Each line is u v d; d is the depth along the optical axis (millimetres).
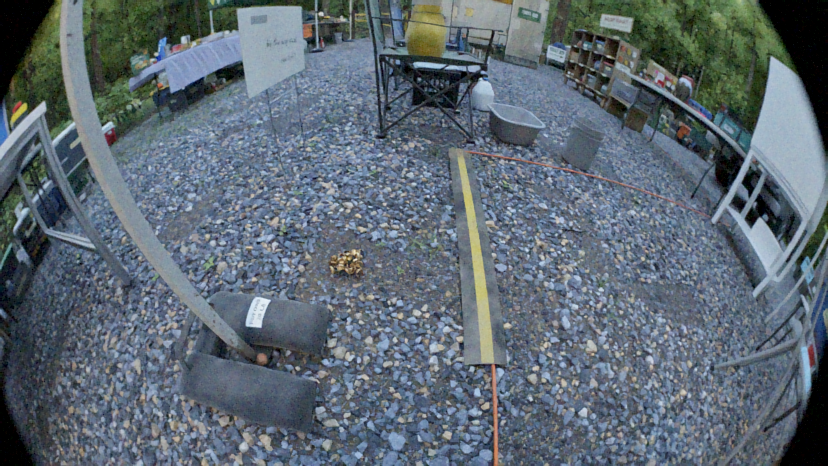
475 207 967
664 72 2744
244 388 434
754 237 755
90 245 479
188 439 379
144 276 675
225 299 566
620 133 2202
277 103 1876
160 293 635
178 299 638
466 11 6032
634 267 826
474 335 630
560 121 1970
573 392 532
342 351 596
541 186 1155
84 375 349
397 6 1820
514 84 2882
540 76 4112
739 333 546
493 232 909
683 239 1005
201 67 2013
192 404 442
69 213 911
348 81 2328
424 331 646
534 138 1405
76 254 674
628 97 2376
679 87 1358
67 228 808
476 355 593
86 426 237
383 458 439
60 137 552
